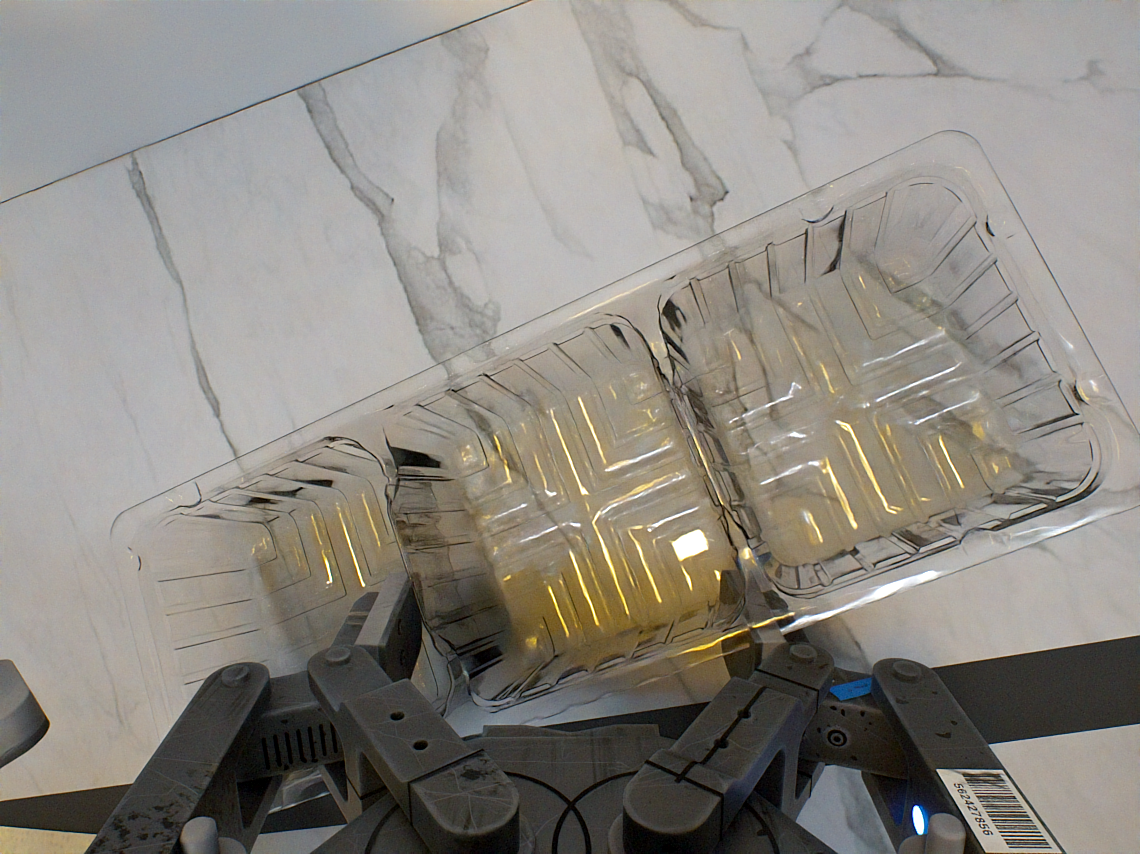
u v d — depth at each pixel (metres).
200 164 0.276
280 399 0.255
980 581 0.195
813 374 0.212
